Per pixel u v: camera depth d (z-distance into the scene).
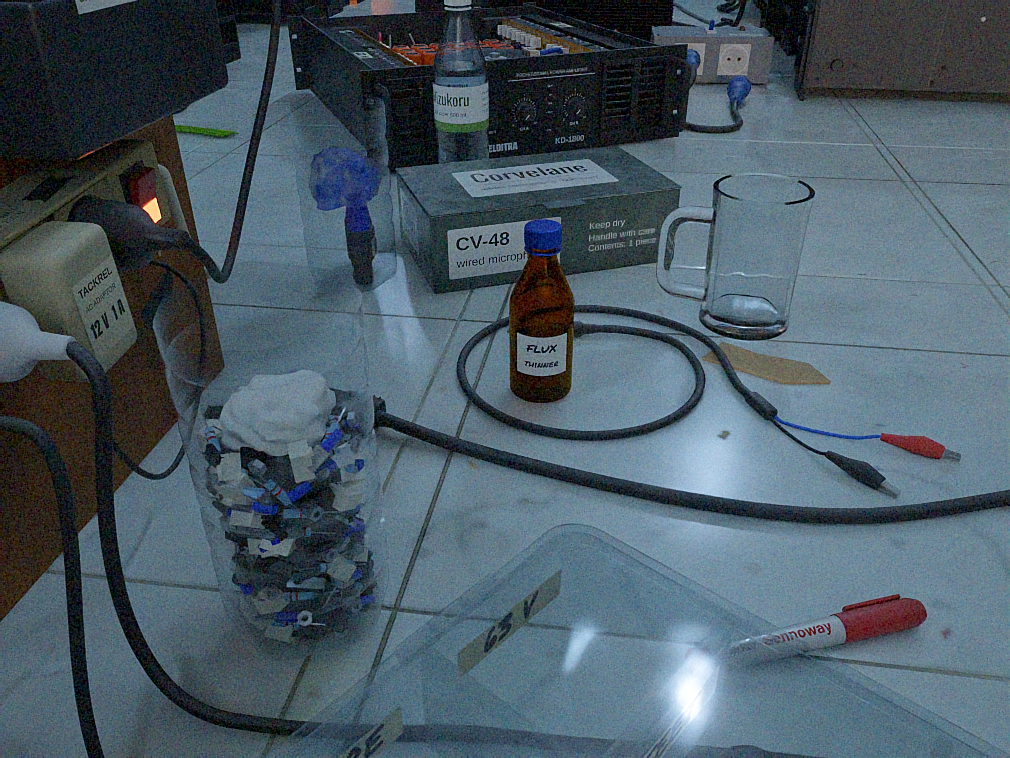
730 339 0.772
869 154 1.273
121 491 0.586
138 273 0.592
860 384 0.704
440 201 0.849
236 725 0.417
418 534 0.546
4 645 0.469
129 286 0.583
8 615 0.488
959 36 1.469
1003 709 0.431
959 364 0.732
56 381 0.515
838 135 1.365
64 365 0.420
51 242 0.401
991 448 0.625
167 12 0.465
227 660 0.459
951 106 1.526
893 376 0.715
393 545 0.537
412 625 0.480
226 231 1.010
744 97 1.537
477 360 0.741
